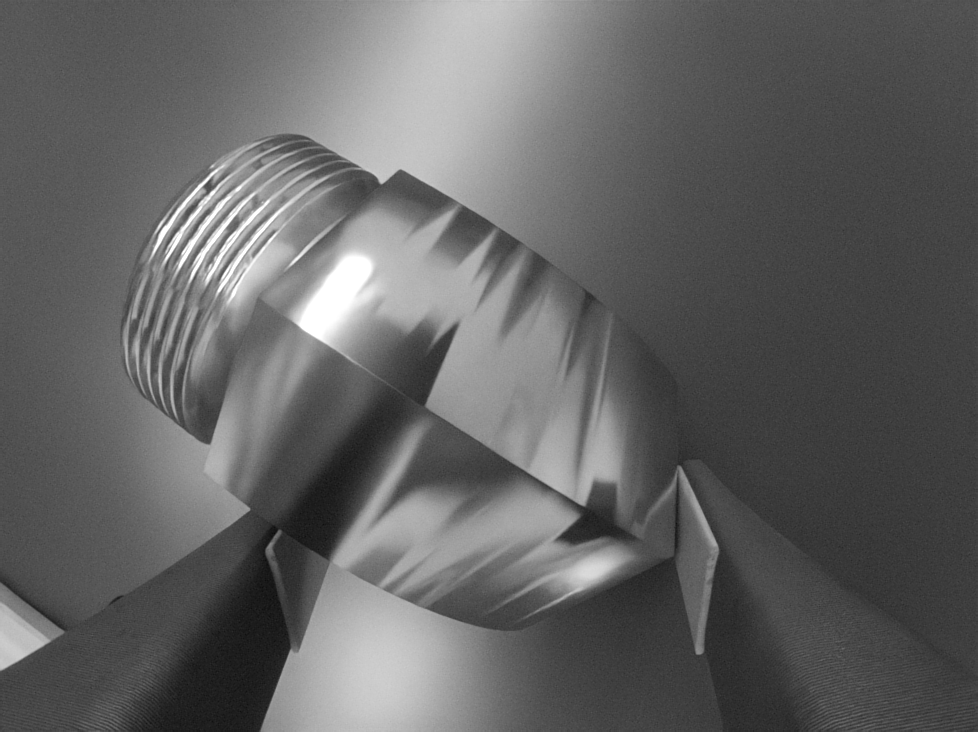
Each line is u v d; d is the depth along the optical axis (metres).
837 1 0.185
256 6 0.198
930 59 0.180
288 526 0.074
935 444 0.167
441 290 0.071
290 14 0.197
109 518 0.182
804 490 0.169
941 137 0.177
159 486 0.182
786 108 0.182
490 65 0.189
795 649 0.058
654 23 0.188
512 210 0.183
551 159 0.184
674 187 0.181
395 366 0.065
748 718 0.063
